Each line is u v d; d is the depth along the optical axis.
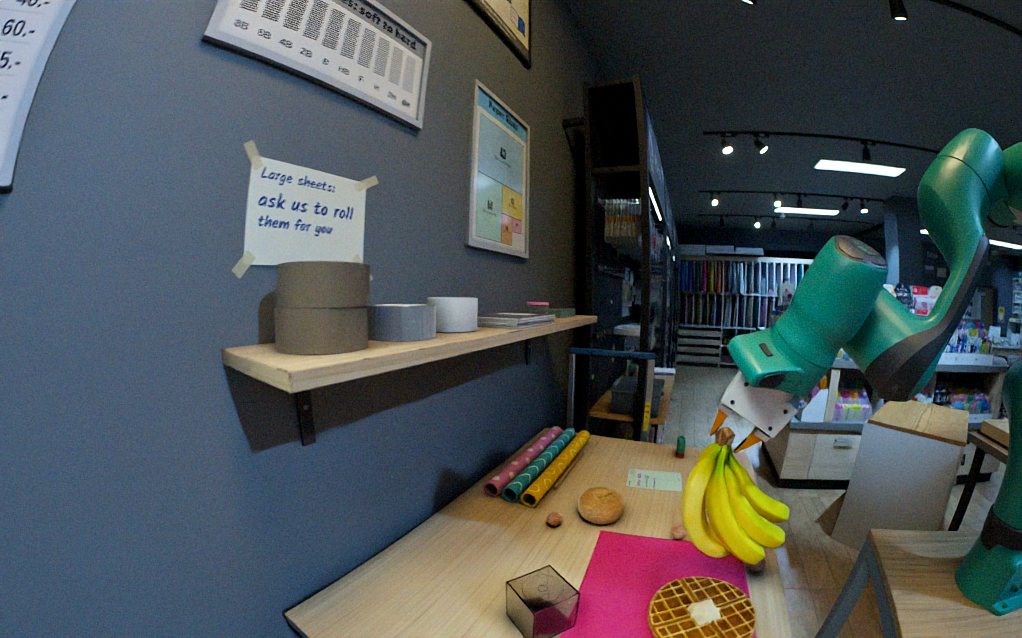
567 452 0.981
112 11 0.124
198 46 0.247
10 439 0.095
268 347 0.378
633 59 1.920
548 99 1.246
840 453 1.834
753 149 2.990
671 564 0.534
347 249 0.530
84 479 0.173
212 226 0.330
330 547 0.488
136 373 0.250
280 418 0.430
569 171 1.481
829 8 0.954
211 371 0.340
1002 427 0.512
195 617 0.249
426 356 0.428
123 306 0.235
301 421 0.455
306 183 0.447
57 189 0.144
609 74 2.138
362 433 0.572
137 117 0.210
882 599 0.279
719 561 0.517
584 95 1.320
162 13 0.184
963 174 0.190
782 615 0.347
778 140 2.661
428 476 0.734
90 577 0.140
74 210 0.168
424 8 0.597
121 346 0.234
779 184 3.824
